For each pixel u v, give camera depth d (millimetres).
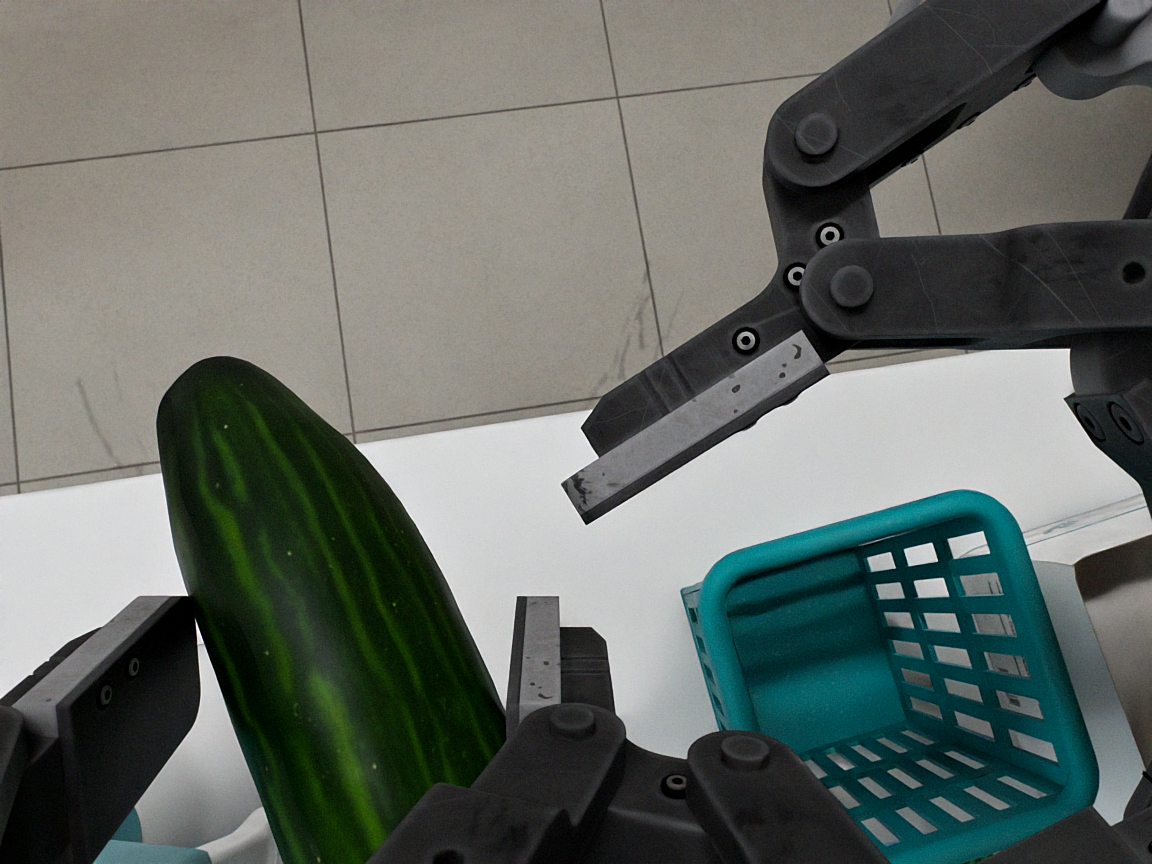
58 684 112
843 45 1255
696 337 120
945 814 294
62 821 108
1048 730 291
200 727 251
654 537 397
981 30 109
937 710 394
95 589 378
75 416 1111
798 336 114
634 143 1213
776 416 408
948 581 328
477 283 1170
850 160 111
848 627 393
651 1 1245
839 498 405
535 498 396
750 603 392
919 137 129
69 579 377
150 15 1194
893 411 412
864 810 312
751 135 1226
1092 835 123
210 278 1148
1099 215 1244
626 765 104
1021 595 288
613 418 122
